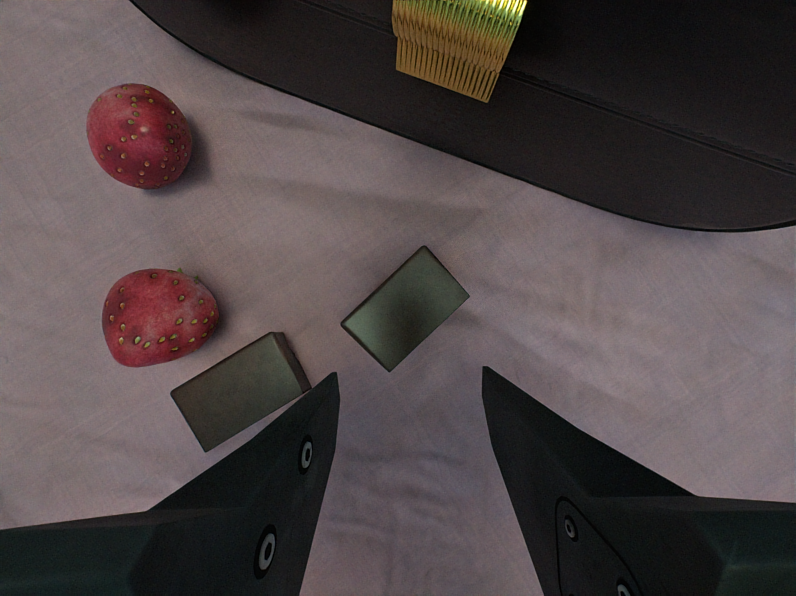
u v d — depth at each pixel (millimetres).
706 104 101
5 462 180
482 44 99
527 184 186
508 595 174
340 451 179
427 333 164
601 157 145
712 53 88
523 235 185
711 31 83
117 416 181
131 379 182
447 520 177
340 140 189
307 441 94
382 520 177
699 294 182
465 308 183
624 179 153
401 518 177
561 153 151
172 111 162
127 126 149
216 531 60
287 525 85
